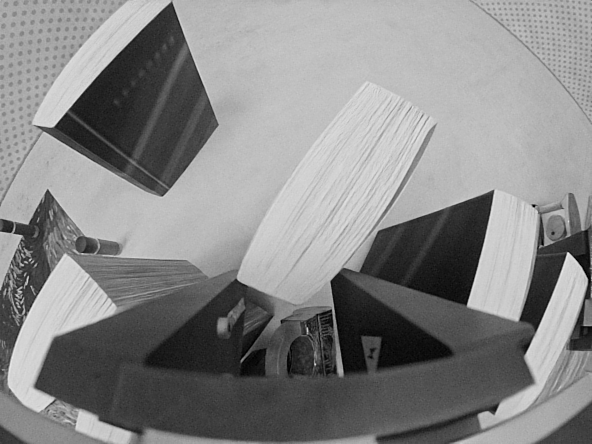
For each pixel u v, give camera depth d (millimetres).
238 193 280
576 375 240
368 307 68
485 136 308
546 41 309
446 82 320
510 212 105
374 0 344
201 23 320
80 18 220
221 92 300
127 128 160
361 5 339
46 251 259
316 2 335
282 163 287
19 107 222
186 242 270
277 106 299
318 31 323
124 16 117
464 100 316
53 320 88
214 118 273
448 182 293
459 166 298
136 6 119
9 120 216
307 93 303
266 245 98
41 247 259
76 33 233
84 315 90
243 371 197
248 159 287
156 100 170
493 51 345
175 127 215
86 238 202
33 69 208
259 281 96
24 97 221
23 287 248
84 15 222
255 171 285
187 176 281
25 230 236
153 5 119
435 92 315
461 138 305
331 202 102
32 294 248
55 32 202
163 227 271
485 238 102
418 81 316
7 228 204
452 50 334
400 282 172
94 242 213
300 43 317
